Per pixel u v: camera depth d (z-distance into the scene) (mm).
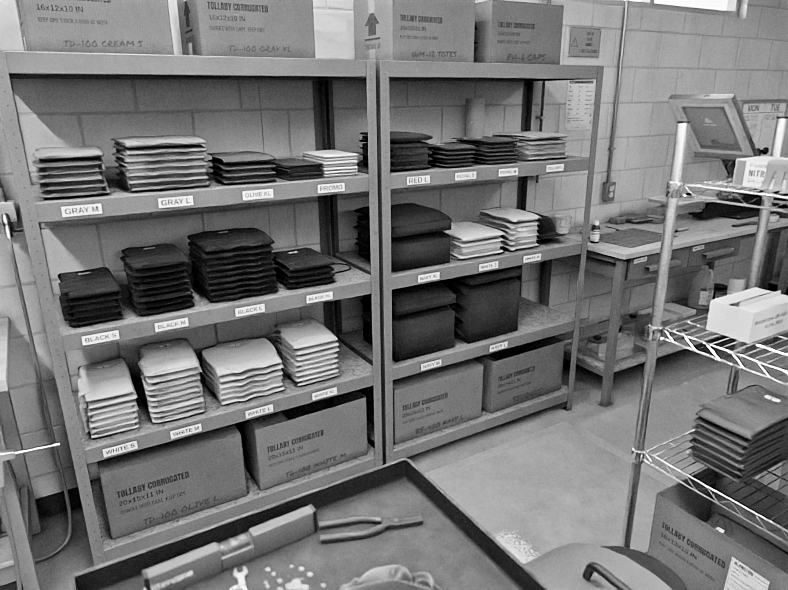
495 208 3074
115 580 1032
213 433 2374
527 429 3154
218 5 1961
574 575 1226
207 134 2443
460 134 3079
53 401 2413
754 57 4169
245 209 2607
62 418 2449
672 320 4005
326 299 2357
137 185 1952
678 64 3787
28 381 2346
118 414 2103
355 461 2683
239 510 2417
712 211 3857
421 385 2790
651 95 3735
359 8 2454
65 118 2176
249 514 1136
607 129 3617
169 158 1968
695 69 3886
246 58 1967
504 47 2582
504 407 3118
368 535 1137
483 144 2663
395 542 1128
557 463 2859
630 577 1202
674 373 3772
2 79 1650
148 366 2176
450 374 2861
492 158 2649
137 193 1944
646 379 1722
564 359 3979
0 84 1651
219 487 2380
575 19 3264
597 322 3784
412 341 2695
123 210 1899
